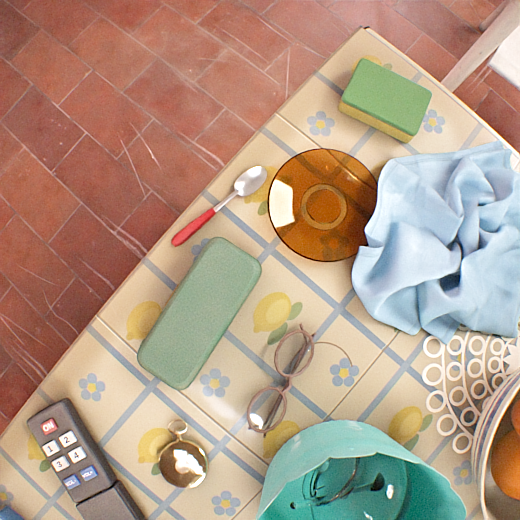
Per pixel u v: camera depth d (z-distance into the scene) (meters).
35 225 1.211
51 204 1.217
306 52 1.271
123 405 0.429
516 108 1.255
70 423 0.404
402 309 0.435
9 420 1.146
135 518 0.394
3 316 1.180
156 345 0.396
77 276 1.195
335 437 0.362
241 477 0.421
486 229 0.429
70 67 1.268
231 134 1.240
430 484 0.359
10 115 1.251
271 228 0.449
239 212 0.451
